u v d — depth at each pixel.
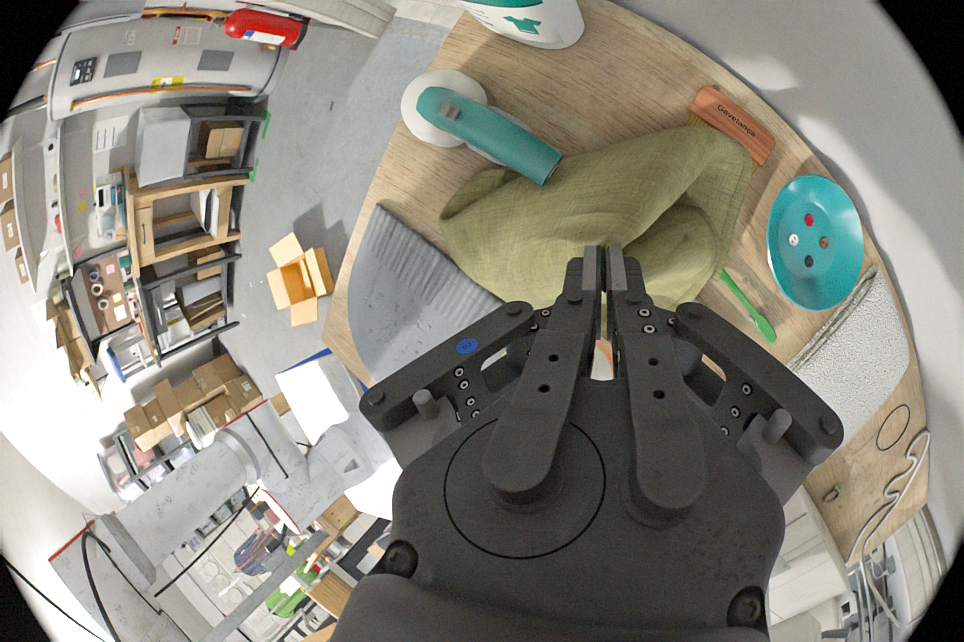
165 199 1.407
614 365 0.094
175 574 2.793
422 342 0.359
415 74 0.934
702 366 0.083
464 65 0.223
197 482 0.302
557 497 0.051
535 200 0.200
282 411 1.192
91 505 1.411
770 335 0.185
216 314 2.095
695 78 0.150
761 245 0.179
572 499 0.050
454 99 0.178
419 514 0.054
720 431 0.050
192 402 2.274
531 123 0.226
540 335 0.077
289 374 0.631
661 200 0.130
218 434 0.399
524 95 0.217
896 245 0.083
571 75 0.193
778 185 0.153
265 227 1.680
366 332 0.396
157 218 1.423
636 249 0.142
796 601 0.163
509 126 0.173
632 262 0.110
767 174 0.154
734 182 0.169
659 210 0.131
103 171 0.765
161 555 0.193
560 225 0.160
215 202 1.485
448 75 0.185
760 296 0.193
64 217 0.571
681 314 0.076
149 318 1.410
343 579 0.831
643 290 0.096
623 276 0.097
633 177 0.139
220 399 2.563
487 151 0.188
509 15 0.143
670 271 0.151
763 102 0.129
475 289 0.302
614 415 0.061
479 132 0.178
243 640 2.737
